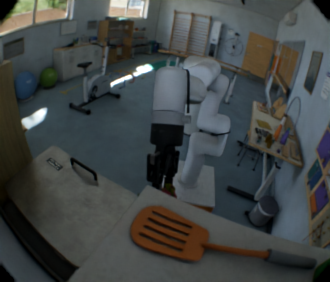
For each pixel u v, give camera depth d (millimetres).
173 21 7250
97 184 678
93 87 3154
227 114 3807
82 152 2301
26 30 2708
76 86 4008
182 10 6914
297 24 2503
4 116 558
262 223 1671
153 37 8074
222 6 6076
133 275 191
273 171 1711
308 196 1123
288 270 192
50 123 2701
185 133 2948
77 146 2376
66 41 4079
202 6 6444
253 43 6295
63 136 2493
